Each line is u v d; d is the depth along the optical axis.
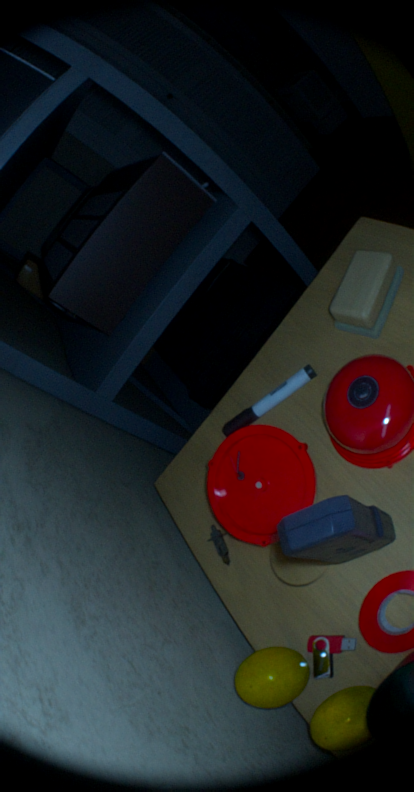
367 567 0.276
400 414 0.277
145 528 0.444
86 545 0.336
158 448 0.743
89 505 0.404
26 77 0.325
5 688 0.137
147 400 1.017
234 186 0.511
